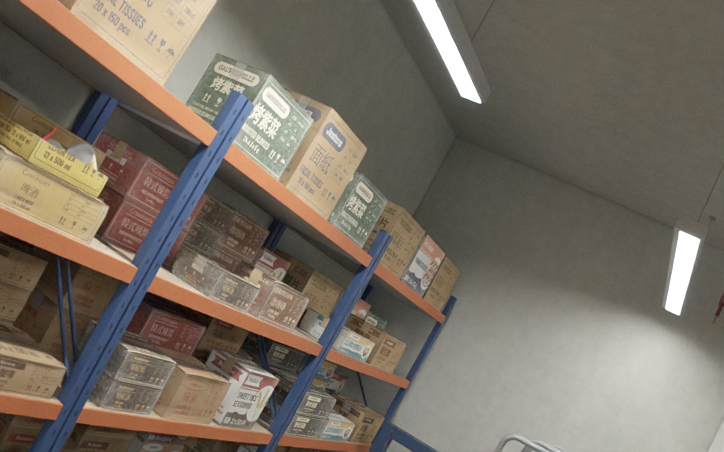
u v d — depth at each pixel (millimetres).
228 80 2406
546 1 2830
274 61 3207
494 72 3785
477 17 3293
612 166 4102
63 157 1785
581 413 4332
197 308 2460
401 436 4238
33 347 2057
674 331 4283
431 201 5114
